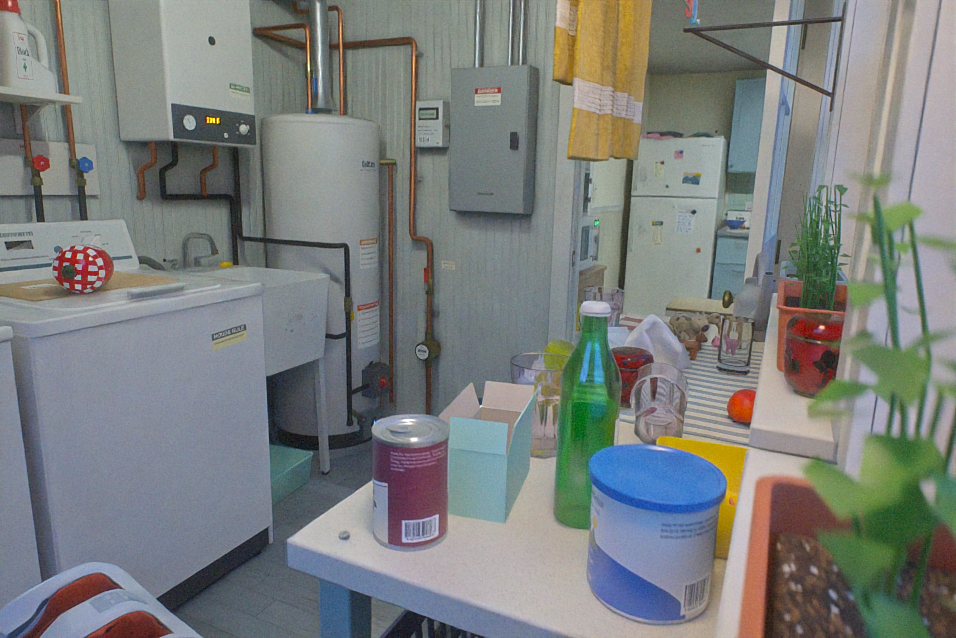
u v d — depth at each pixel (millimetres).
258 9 2792
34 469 1451
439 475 598
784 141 2202
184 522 1795
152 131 2201
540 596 539
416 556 592
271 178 2683
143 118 2209
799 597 253
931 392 447
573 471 694
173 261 2464
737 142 5468
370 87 3014
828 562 278
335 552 595
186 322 1726
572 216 2687
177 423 1736
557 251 2734
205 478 1846
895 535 162
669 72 5803
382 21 2926
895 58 504
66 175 2113
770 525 305
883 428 464
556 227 2717
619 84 809
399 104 2963
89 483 1526
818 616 242
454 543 614
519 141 2622
